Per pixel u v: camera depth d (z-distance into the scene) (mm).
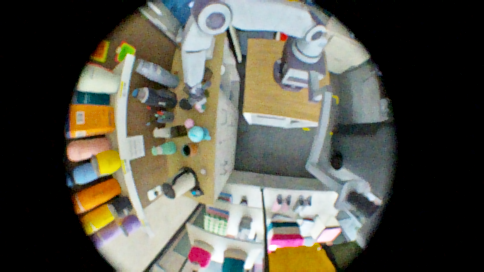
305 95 463
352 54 431
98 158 181
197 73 251
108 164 209
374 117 812
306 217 976
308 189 973
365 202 66
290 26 130
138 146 488
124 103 233
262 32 699
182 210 994
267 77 496
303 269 323
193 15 92
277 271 359
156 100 464
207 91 575
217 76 545
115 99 226
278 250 517
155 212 620
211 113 594
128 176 276
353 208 84
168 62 555
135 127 453
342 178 1168
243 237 688
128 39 229
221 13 88
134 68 315
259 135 1412
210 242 519
